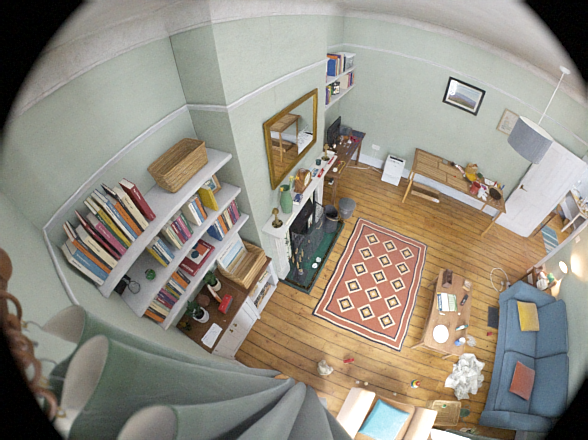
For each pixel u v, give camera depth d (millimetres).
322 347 2412
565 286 1739
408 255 3107
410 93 2893
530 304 1926
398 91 2969
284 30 1112
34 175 488
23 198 462
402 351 2319
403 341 2385
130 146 920
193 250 1590
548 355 1433
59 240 683
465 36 1768
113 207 774
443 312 2171
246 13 777
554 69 870
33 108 383
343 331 2521
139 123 923
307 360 2322
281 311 2686
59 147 564
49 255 503
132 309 1021
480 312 2492
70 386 103
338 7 1965
